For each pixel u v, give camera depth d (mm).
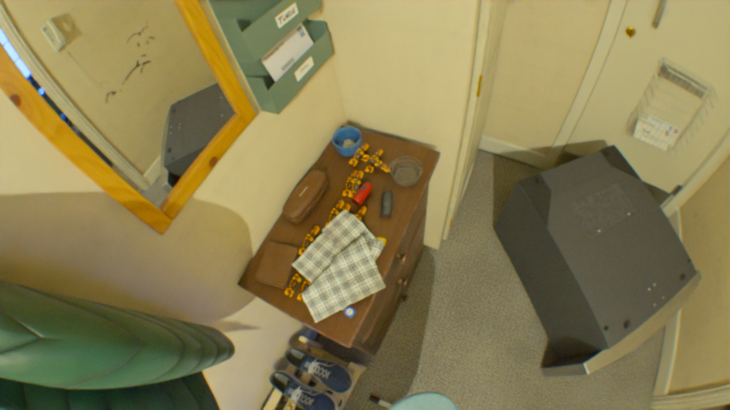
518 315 1361
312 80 807
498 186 1759
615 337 811
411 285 1542
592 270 957
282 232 823
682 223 1246
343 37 766
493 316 1384
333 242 764
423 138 964
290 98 669
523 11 1090
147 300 526
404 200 817
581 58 1106
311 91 822
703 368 659
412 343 1388
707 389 554
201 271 655
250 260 821
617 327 826
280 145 783
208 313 715
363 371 1352
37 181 284
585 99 1241
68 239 350
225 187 652
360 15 683
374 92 894
